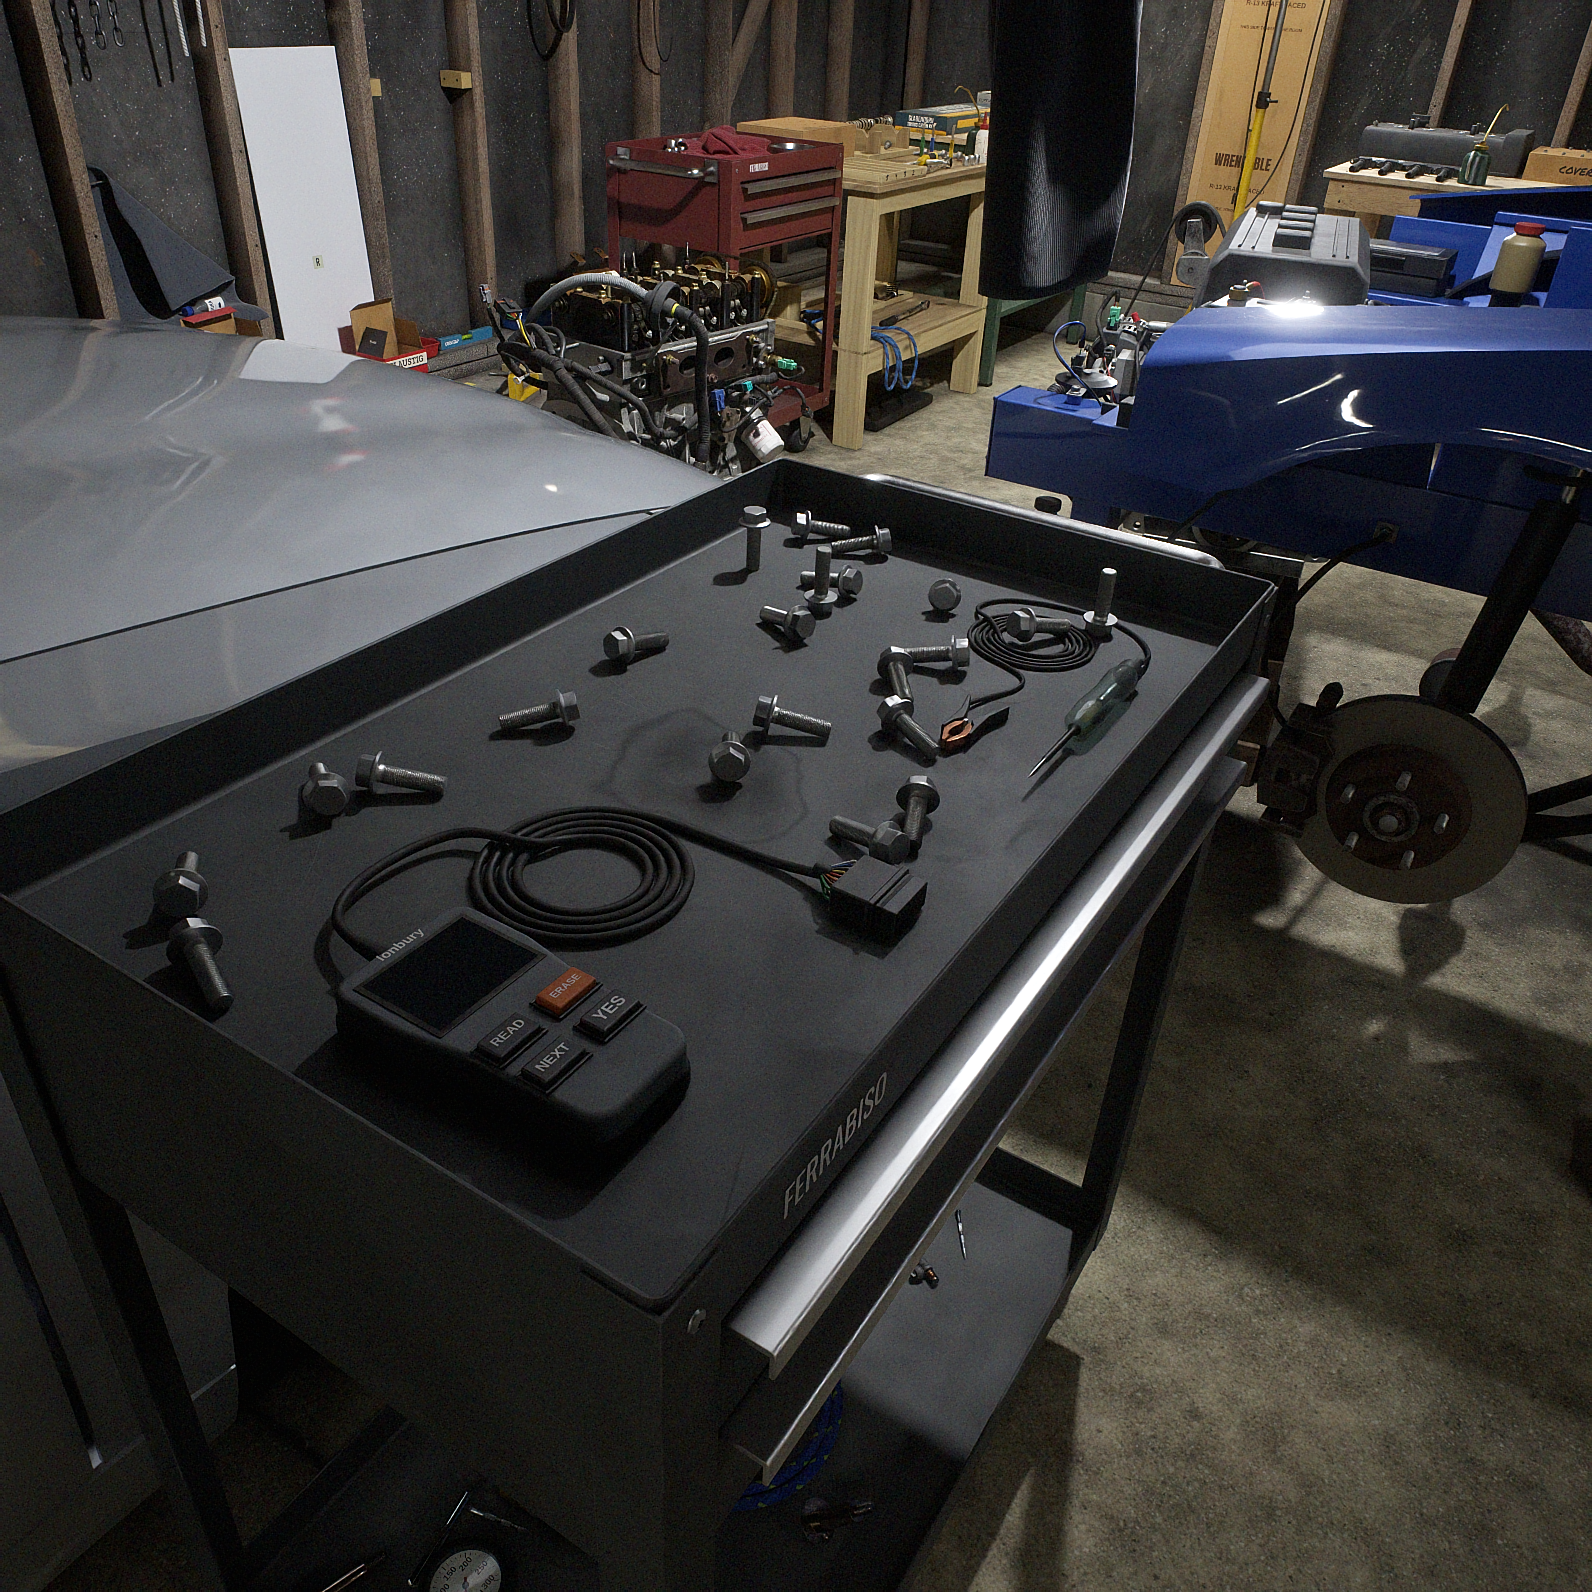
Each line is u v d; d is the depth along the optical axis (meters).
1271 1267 1.551
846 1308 0.601
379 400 1.605
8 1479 0.915
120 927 0.674
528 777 0.813
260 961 0.657
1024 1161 1.433
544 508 1.386
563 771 0.820
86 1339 0.925
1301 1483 1.329
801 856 0.755
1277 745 1.647
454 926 0.638
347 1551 1.098
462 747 0.839
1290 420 1.401
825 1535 1.121
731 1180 0.553
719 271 2.742
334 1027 0.619
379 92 3.366
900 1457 1.189
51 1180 0.762
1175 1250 1.565
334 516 1.225
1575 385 1.253
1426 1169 1.691
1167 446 1.488
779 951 0.682
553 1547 1.108
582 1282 0.459
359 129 3.365
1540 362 1.264
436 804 0.783
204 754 0.764
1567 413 1.261
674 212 3.365
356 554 1.173
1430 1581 1.253
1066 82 1.741
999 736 0.883
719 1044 0.622
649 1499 0.508
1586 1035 1.924
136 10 2.878
